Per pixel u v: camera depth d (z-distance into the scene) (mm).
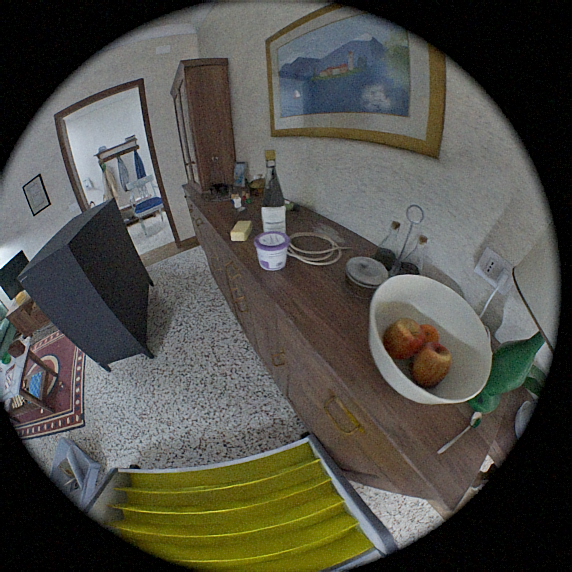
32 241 1107
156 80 1011
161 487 544
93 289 732
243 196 984
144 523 304
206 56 904
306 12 221
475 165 225
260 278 512
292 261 561
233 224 777
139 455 711
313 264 546
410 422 223
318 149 654
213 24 553
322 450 575
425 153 314
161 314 1546
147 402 980
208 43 762
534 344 103
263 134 906
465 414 195
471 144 205
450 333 287
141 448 747
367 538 209
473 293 348
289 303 443
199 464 731
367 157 496
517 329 222
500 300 269
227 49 672
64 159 959
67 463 435
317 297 451
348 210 679
